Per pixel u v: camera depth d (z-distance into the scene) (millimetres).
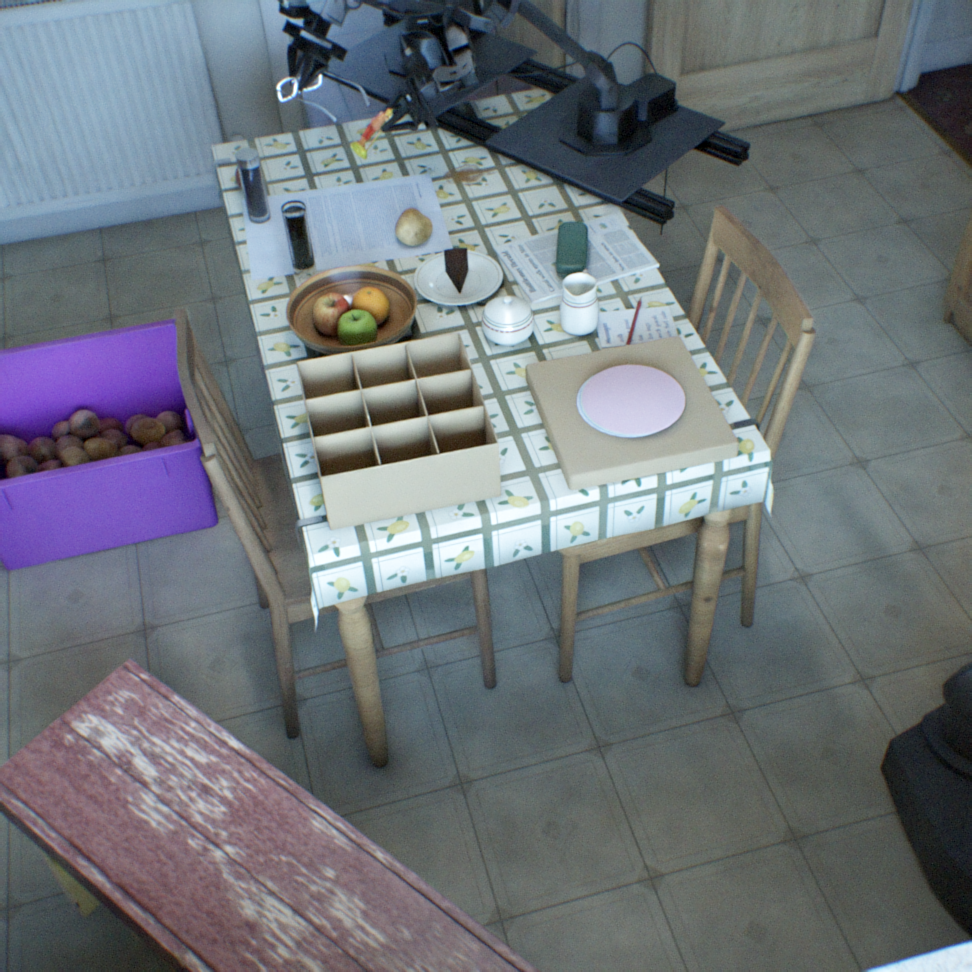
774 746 2593
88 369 3184
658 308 2410
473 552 2111
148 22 3509
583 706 2677
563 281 2323
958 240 3756
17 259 3893
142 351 3187
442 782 2566
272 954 1901
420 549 2072
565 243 2499
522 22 4398
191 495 2982
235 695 2736
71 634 2873
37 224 3937
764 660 2741
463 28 2554
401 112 2576
